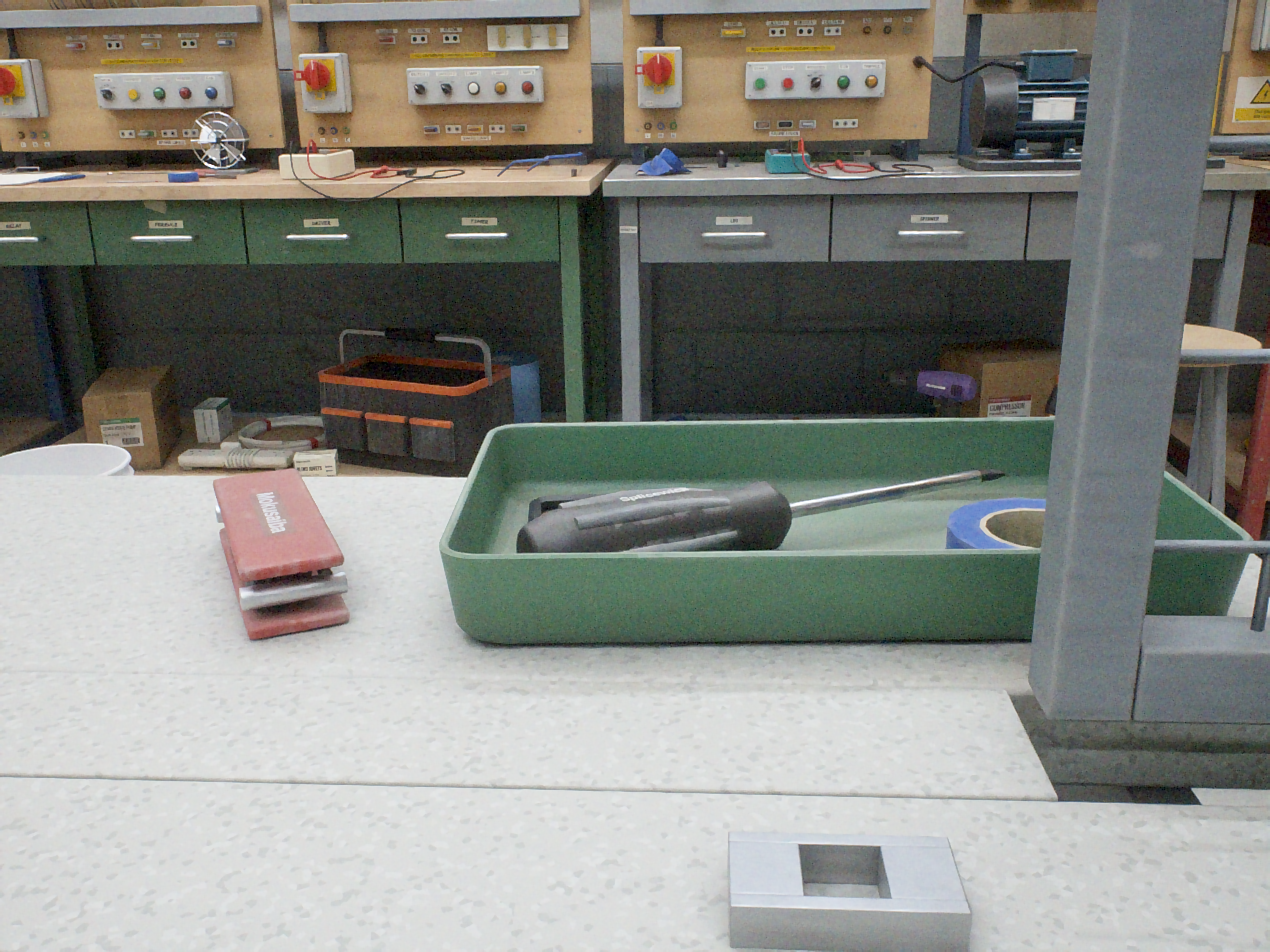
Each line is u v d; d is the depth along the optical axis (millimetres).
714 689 356
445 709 347
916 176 2358
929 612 374
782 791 305
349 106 2742
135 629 402
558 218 2467
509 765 318
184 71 2768
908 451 506
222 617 409
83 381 3321
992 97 2418
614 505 409
